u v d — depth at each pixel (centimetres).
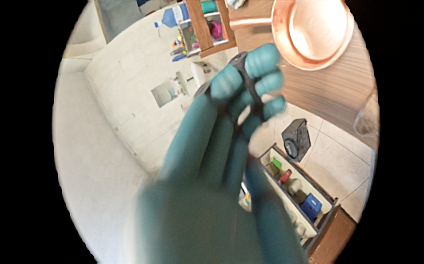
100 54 82.2
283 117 108.6
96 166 77.2
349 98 8.5
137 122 156.1
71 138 46.8
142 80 135.6
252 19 16.4
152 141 182.9
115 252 44.8
